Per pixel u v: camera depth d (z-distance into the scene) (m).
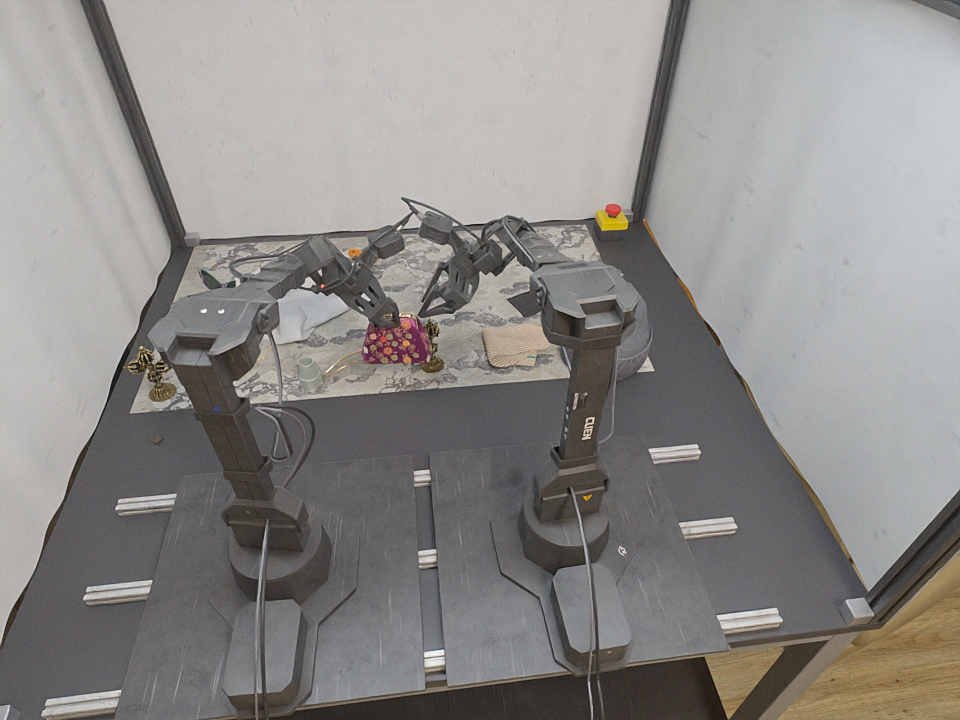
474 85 1.438
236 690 0.737
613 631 0.795
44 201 1.043
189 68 1.336
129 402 1.184
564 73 1.446
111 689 0.810
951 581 1.437
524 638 0.840
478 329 1.356
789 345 1.086
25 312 0.959
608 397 1.212
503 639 0.839
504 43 1.388
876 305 0.870
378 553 0.930
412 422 1.157
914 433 0.828
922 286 0.791
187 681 0.794
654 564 0.923
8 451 0.902
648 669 1.473
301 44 1.333
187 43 1.304
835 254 0.952
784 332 1.102
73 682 0.816
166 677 0.797
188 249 1.573
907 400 0.836
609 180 1.646
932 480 0.800
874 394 0.895
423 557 0.936
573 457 0.800
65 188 1.103
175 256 1.549
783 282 1.093
